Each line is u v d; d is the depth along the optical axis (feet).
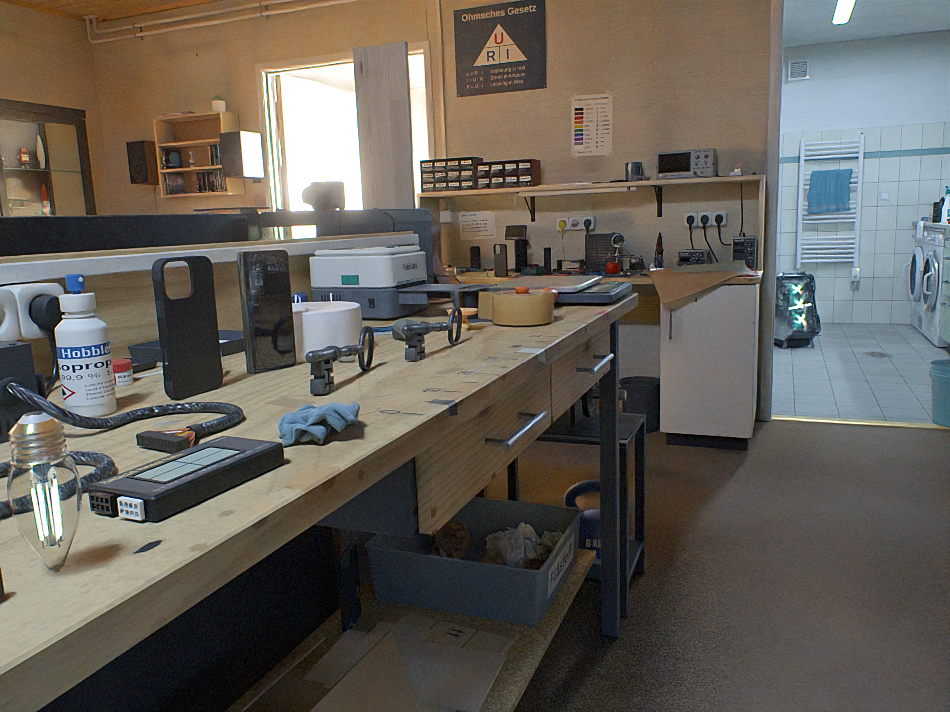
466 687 4.245
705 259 11.399
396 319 4.740
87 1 14.750
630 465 10.270
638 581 7.028
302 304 3.712
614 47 12.110
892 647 5.833
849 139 21.164
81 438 2.255
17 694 1.090
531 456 10.813
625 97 12.178
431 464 2.577
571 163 12.686
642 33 11.916
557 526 6.011
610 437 5.812
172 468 1.745
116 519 1.608
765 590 6.775
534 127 12.816
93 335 2.462
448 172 12.677
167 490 1.604
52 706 3.497
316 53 14.118
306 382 2.939
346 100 17.341
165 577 1.350
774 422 12.072
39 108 13.585
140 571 1.358
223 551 1.491
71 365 2.446
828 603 6.513
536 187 12.043
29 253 3.839
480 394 2.756
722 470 9.937
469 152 13.326
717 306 10.327
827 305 22.101
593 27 12.178
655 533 8.065
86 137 14.532
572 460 10.569
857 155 20.916
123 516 1.595
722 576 7.063
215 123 15.215
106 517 1.622
